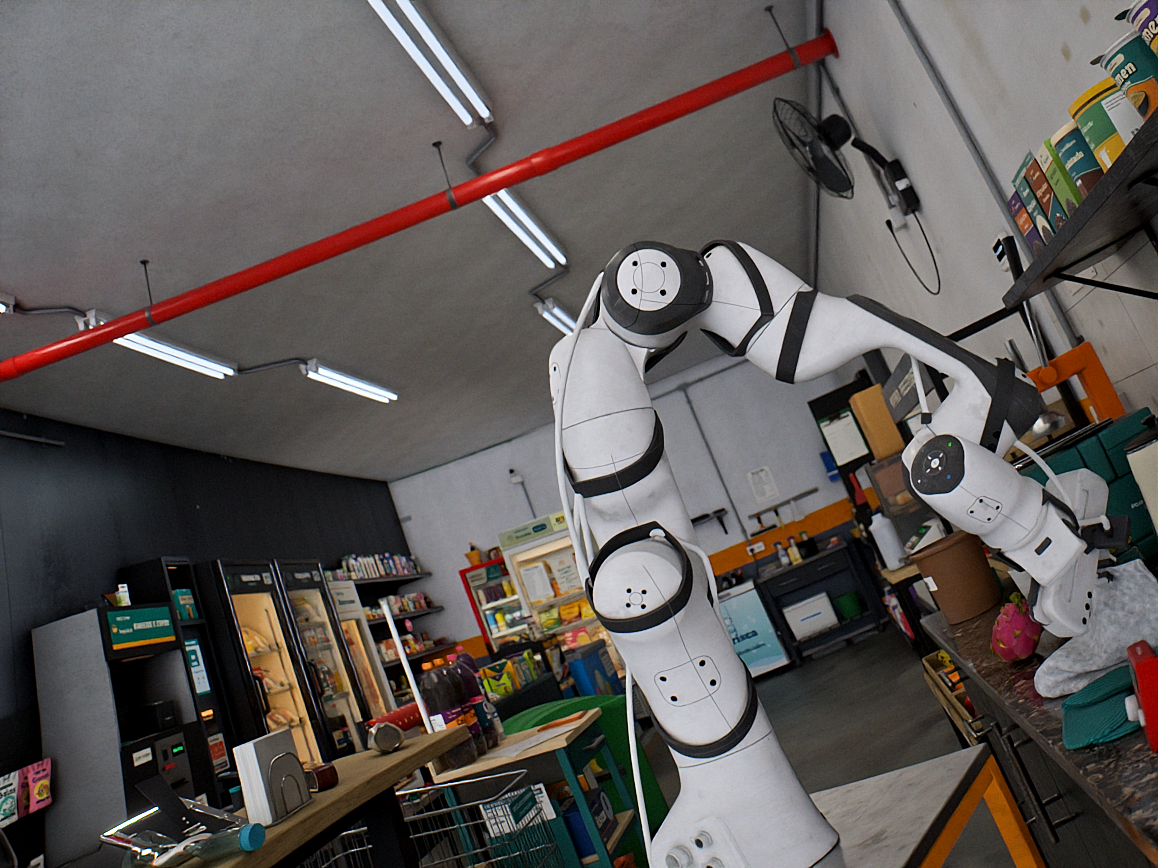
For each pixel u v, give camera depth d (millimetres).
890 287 4344
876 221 4076
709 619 901
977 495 935
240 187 3205
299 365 4923
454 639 7897
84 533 4125
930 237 3250
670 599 857
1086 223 1266
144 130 2707
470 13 2940
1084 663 995
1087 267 1778
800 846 783
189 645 4177
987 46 2094
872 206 4037
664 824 841
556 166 3441
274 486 6456
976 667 1319
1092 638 1038
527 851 2073
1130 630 983
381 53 2916
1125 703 754
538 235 4473
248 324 4222
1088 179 1392
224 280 3272
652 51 3597
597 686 5889
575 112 3750
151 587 4205
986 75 2166
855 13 3103
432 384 6210
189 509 5207
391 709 5664
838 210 4952
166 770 3397
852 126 3733
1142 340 1811
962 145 2530
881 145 3451
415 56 2886
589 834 2256
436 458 8456
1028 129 2035
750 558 8178
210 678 4187
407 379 5902
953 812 806
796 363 1076
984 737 1937
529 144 3818
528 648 5318
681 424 8804
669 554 912
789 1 3706
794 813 810
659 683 870
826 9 3481
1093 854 1013
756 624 7418
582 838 2282
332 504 7256
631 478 980
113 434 4806
